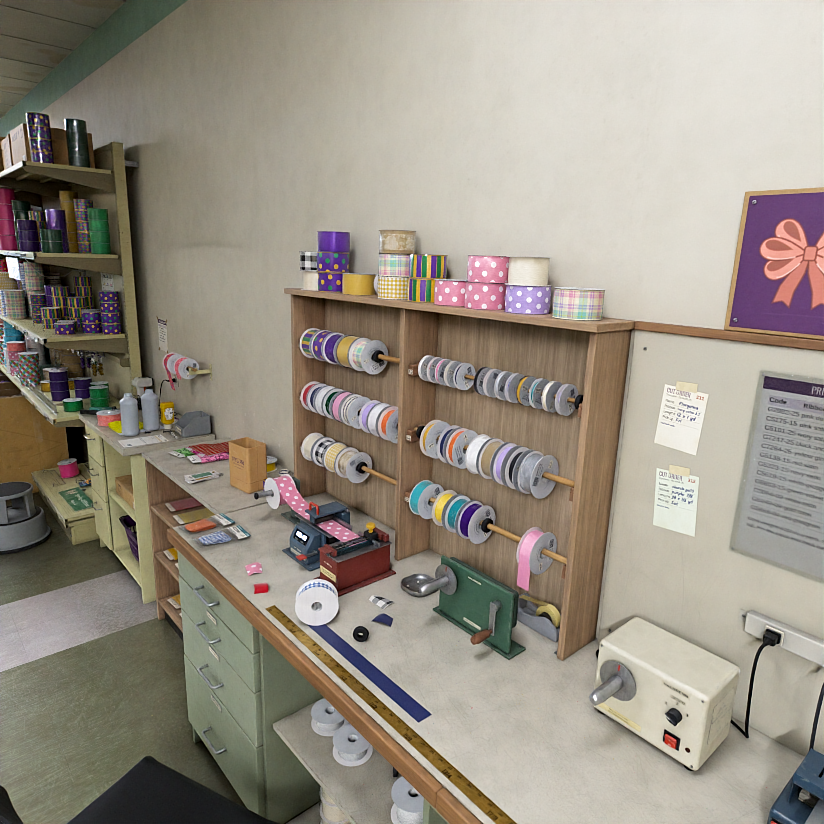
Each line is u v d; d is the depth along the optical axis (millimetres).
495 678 1399
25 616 3090
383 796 1558
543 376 1561
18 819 1245
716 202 1199
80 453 5335
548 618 1556
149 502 2935
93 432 3476
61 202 4001
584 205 1420
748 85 1129
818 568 1135
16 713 2447
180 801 1551
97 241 3606
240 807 1548
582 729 1255
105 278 4007
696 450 1281
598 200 1391
